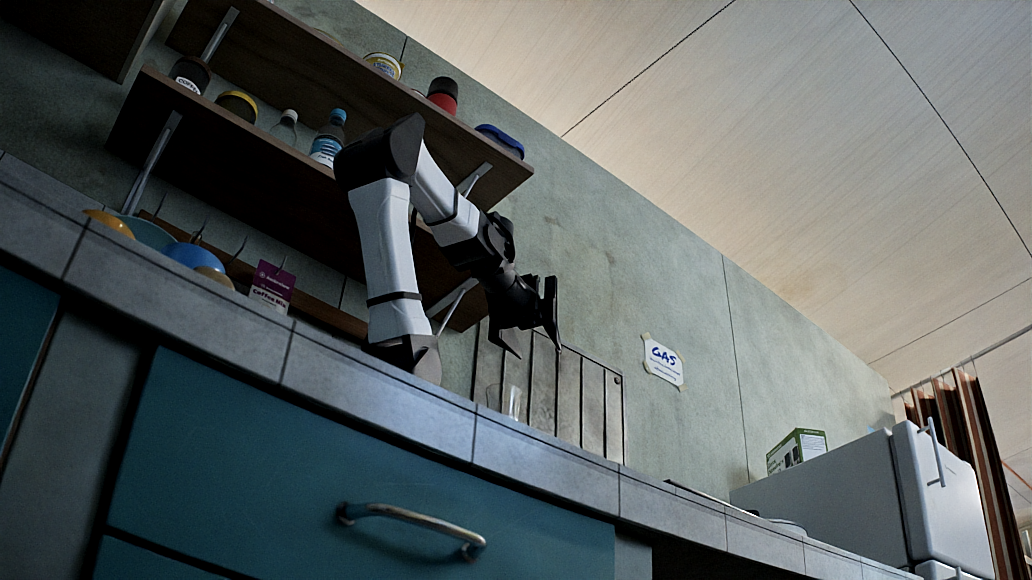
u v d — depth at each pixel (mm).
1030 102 2636
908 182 3058
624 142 2988
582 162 2209
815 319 3869
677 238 2390
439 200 1080
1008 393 4488
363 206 944
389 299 914
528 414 1594
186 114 1129
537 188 1998
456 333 1571
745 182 3125
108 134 1201
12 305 487
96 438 509
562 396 1691
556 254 1923
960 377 2858
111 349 550
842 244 3398
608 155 3047
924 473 1524
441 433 706
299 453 610
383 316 917
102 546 460
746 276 2613
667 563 950
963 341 4001
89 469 495
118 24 1152
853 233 3335
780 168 3050
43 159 1090
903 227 3283
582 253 2001
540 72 2740
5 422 448
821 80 2682
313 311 1334
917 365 4208
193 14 1315
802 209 3232
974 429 2713
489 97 2043
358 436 657
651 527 841
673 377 2023
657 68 2698
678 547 897
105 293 537
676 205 3254
